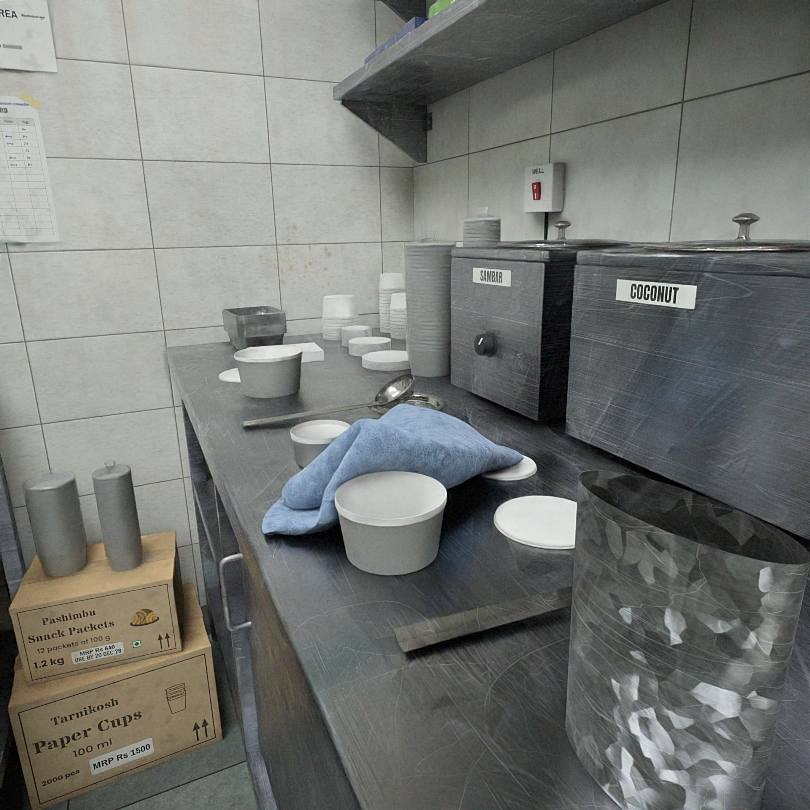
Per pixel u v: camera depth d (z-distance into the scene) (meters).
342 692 0.351
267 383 0.980
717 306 0.534
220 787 1.241
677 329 0.576
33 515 1.195
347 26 1.486
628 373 0.641
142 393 1.485
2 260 1.297
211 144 1.418
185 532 1.616
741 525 0.245
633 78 0.929
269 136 1.469
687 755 0.243
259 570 0.487
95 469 1.480
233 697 1.246
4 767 1.114
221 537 0.988
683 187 0.873
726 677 0.225
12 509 1.409
